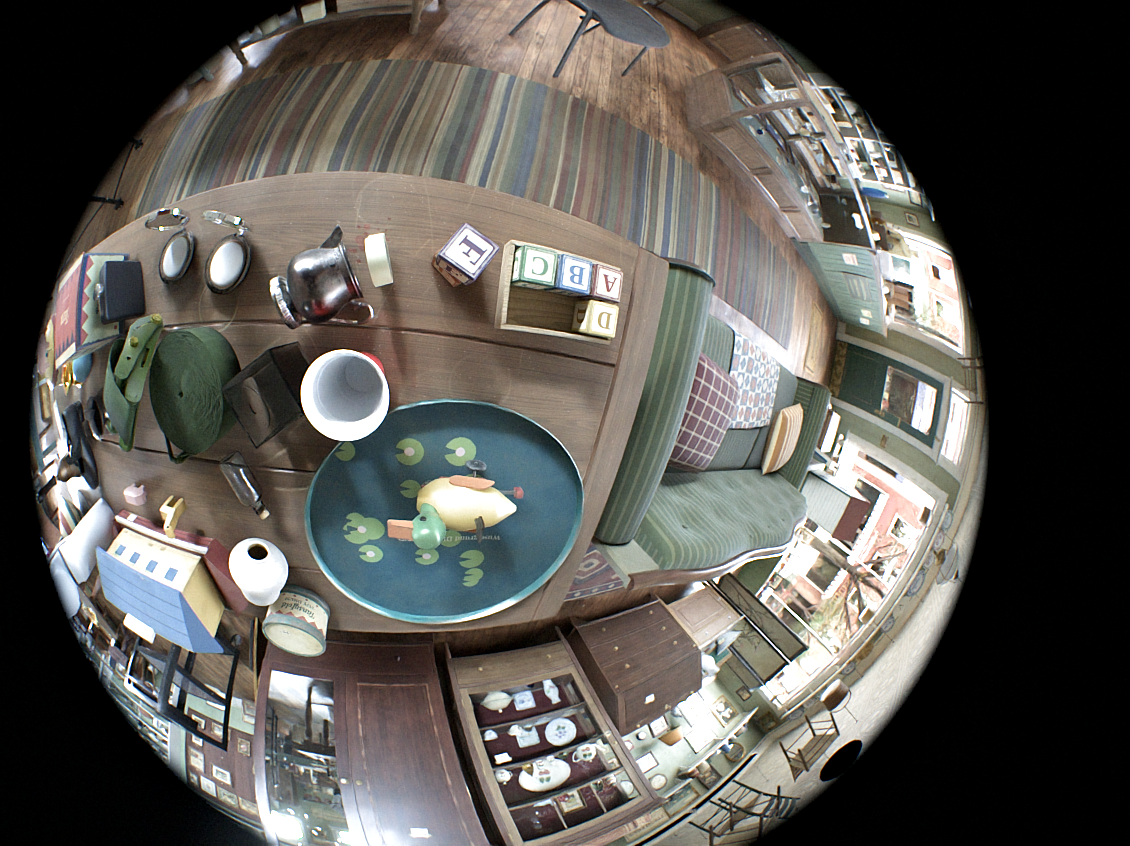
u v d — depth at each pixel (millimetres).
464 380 361
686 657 1588
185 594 208
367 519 384
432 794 573
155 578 179
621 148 888
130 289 114
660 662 1563
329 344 295
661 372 585
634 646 1728
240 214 187
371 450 352
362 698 1018
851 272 1057
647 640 1779
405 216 266
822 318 1932
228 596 304
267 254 227
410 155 726
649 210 1048
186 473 266
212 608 270
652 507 789
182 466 261
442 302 319
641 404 625
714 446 849
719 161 999
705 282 508
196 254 179
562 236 325
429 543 280
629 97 752
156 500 247
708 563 661
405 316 312
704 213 1118
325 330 288
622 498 684
